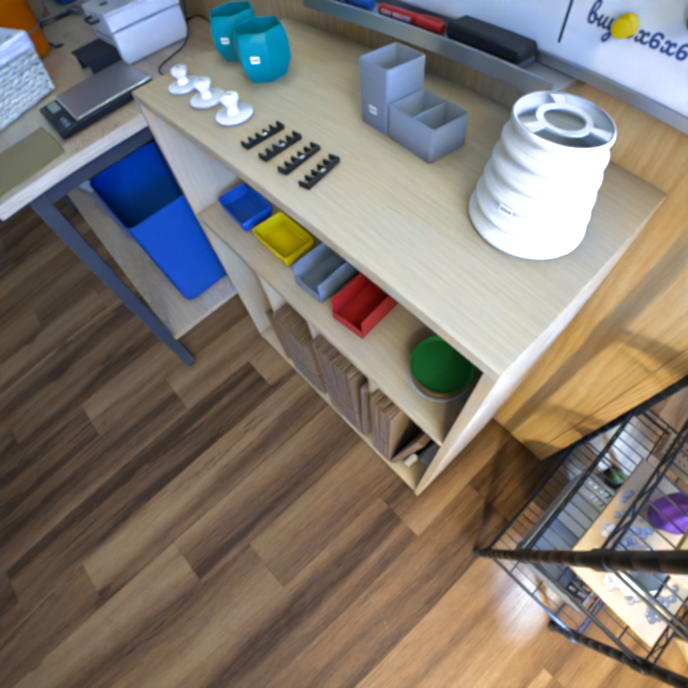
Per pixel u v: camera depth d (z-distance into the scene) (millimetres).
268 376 1468
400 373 724
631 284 604
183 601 1153
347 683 1044
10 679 1050
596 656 1031
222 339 1547
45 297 1709
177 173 824
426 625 1101
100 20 778
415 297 410
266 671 1064
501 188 386
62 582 1181
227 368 1491
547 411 1061
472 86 574
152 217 1033
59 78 885
